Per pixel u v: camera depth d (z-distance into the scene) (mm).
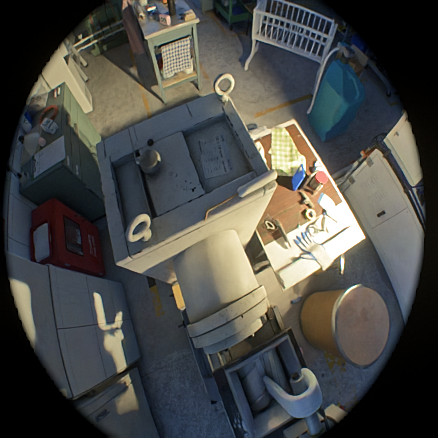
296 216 1147
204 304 646
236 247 739
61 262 1195
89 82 2701
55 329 809
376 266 1720
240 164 652
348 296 1030
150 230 552
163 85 2253
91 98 2526
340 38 2971
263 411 596
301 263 1026
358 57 2290
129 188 636
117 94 2560
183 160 629
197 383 1482
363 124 2282
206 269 668
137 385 1347
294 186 1181
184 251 711
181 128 672
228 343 612
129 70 2725
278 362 666
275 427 516
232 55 2743
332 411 826
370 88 2523
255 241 1504
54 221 1257
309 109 2107
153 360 1544
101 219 1963
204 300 648
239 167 649
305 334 1405
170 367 1525
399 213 1306
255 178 576
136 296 1715
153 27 1739
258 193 585
